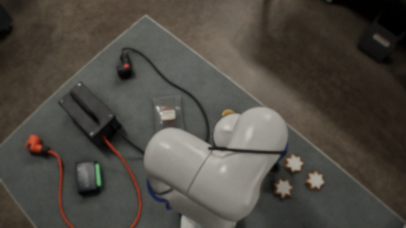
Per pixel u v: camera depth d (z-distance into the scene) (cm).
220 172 39.1
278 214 83.3
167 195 56.9
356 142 173.2
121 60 99.3
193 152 40.3
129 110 94.7
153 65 100.2
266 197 85.1
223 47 196.7
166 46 103.8
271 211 83.6
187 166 39.6
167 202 58.7
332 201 84.6
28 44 197.6
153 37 105.2
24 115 177.3
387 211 83.2
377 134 175.2
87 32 200.9
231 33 201.1
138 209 83.4
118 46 103.8
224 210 38.9
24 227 152.1
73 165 87.8
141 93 97.0
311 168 88.4
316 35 202.0
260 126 39.6
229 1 211.9
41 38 199.4
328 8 211.9
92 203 83.7
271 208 84.0
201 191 39.2
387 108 182.0
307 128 176.3
